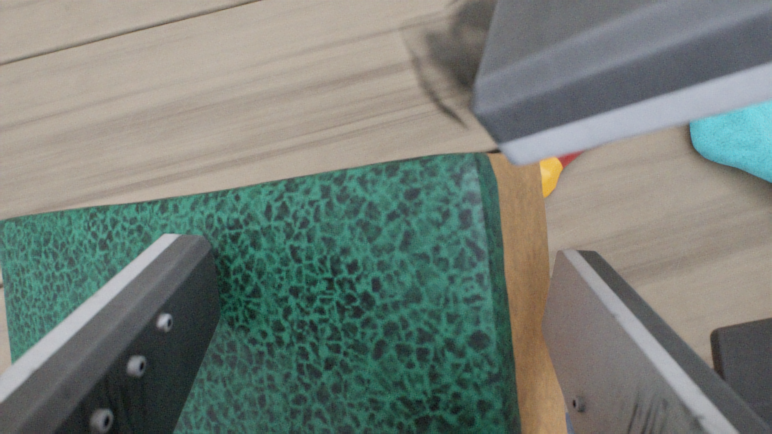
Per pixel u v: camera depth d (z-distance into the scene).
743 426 0.053
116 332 0.065
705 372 0.062
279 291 0.097
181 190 0.273
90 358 0.060
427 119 0.282
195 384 0.110
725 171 0.268
